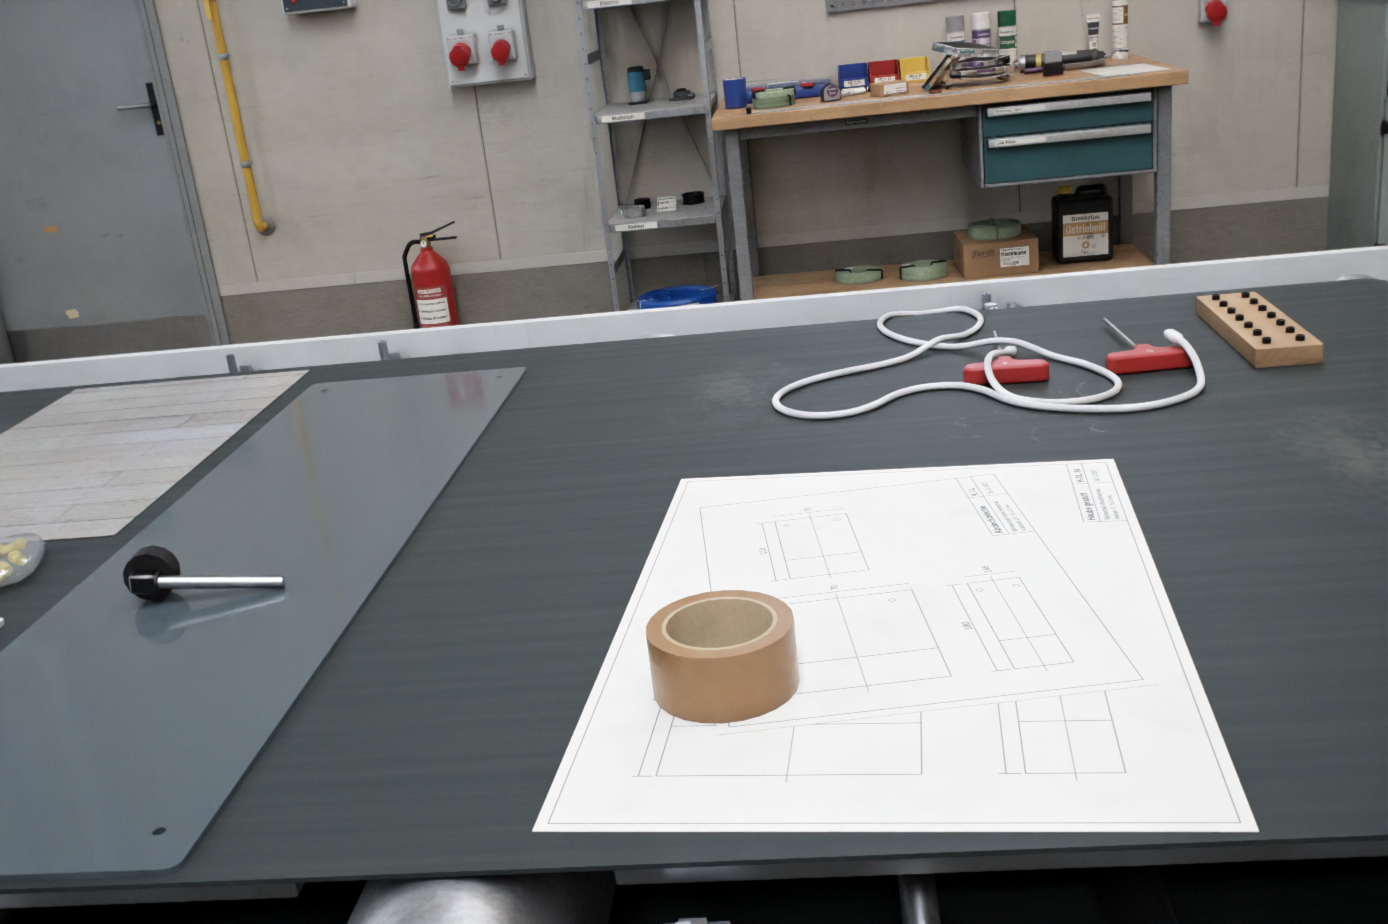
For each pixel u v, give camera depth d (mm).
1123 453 1329
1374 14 4530
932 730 901
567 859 812
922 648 1005
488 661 1062
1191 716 883
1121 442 1357
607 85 5143
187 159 5365
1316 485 1208
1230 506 1185
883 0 4949
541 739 944
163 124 5325
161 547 1237
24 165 5528
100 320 5729
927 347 1711
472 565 1242
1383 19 4461
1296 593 1025
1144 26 4924
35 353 5803
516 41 5039
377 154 5310
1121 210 5073
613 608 1126
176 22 5201
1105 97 4361
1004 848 778
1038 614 1035
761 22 5027
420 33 5141
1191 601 1031
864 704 940
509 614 1137
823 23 5011
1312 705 881
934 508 1249
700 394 1660
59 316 5738
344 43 5176
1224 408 1417
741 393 1646
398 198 5362
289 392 1872
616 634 1080
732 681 926
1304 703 884
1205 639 975
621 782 882
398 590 1207
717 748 908
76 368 2197
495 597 1172
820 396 1601
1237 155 5050
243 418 1771
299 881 825
